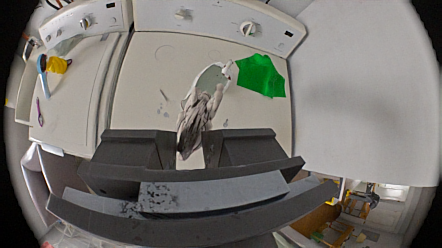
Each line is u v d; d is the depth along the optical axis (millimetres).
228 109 467
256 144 52
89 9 181
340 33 303
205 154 106
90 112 297
